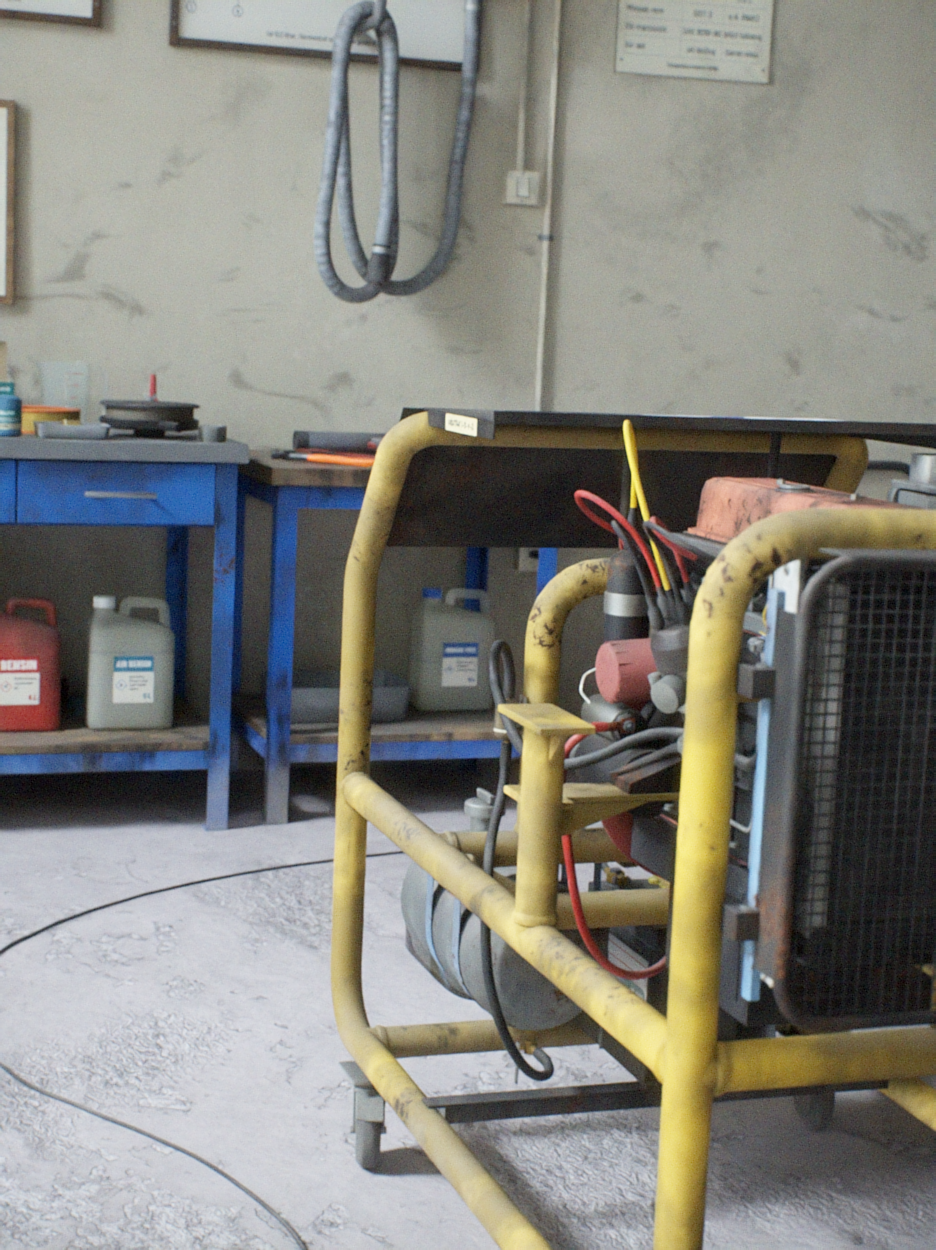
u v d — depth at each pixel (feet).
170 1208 8.995
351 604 9.612
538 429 9.161
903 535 6.168
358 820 9.760
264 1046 10.991
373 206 17.054
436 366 17.425
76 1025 11.181
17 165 16.141
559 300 17.672
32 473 14.585
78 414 15.376
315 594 17.400
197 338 16.772
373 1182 9.353
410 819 8.908
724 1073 6.246
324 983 12.051
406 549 17.587
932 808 6.101
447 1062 10.879
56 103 16.161
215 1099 10.236
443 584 17.736
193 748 15.257
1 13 15.881
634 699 8.141
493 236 17.407
